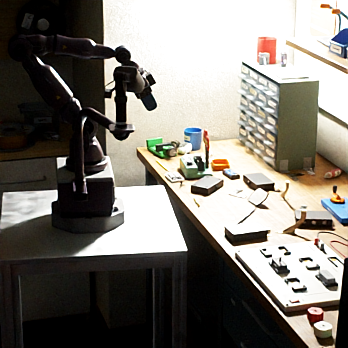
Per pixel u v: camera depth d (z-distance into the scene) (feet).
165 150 11.439
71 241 9.091
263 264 8.481
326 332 7.314
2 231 9.314
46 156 13.627
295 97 10.815
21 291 12.984
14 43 8.822
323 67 11.401
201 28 11.703
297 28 12.024
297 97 10.822
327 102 11.365
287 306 7.715
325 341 7.279
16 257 8.732
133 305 12.697
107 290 12.536
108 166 9.454
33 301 13.088
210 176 10.632
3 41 13.022
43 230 9.345
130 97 11.719
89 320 13.524
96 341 13.090
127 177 12.059
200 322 11.800
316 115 10.973
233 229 9.163
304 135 11.012
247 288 8.702
